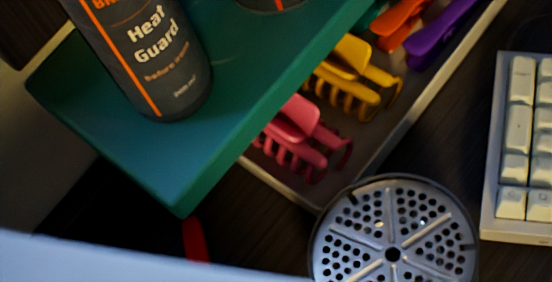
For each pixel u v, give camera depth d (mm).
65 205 557
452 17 604
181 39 400
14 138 496
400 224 491
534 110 565
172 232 599
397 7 614
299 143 565
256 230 587
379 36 626
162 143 438
